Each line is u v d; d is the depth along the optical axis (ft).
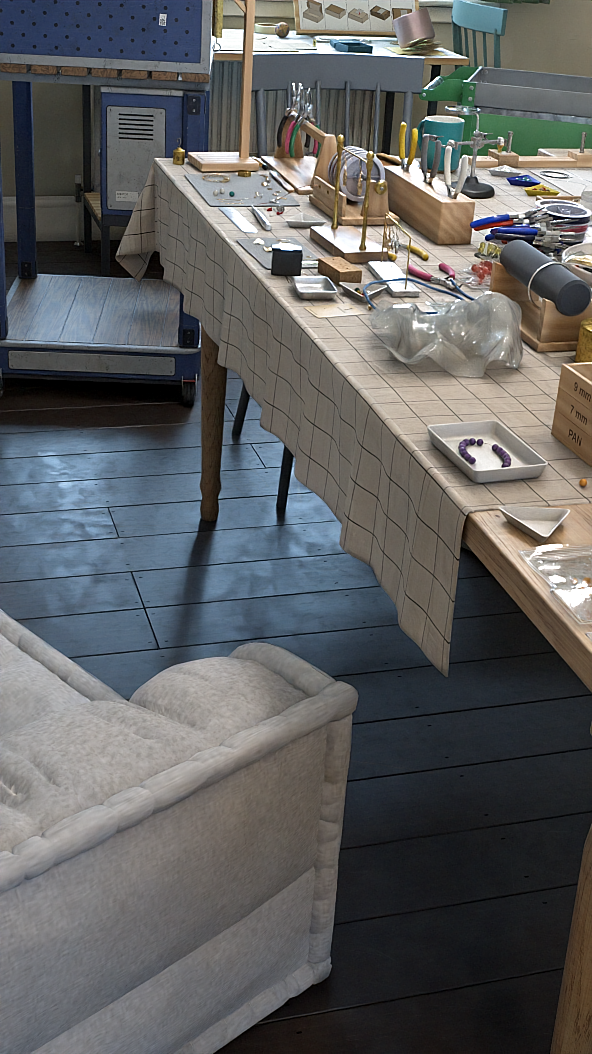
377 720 7.429
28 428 10.809
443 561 4.391
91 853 4.345
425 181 7.403
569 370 4.634
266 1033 5.405
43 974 4.290
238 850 4.835
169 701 4.965
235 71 15.343
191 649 7.975
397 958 5.820
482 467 4.484
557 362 5.512
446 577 4.373
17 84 11.887
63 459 10.311
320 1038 5.398
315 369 5.558
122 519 9.455
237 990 5.185
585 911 4.200
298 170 8.417
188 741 4.722
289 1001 5.565
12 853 4.169
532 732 7.407
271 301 6.159
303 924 5.440
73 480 9.985
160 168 8.450
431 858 6.420
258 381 6.526
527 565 3.899
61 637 8.010
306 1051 5.335
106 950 4.479
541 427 4.858
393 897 6.163
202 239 7.477
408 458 4.618
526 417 4.938
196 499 9.813
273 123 15.764
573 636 3.572
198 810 4.647
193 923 4.787
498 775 7.038
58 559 8.872
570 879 6.341
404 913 6.088
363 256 6.665
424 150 7.387
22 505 9.560
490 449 4.626
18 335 11.233
